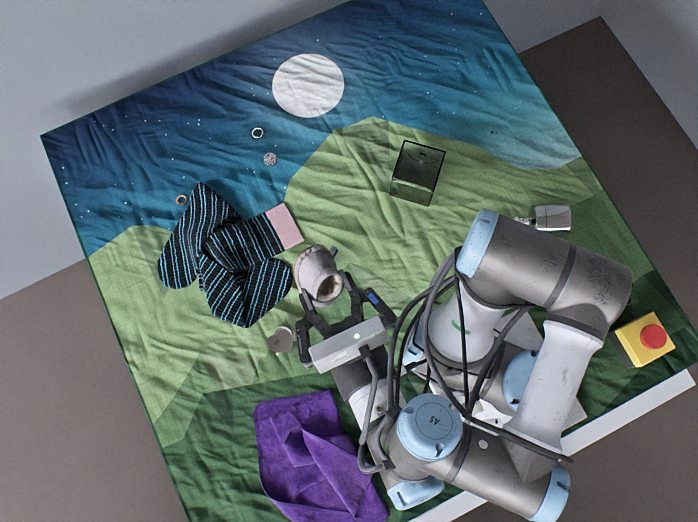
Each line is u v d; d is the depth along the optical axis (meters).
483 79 1.133
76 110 1.196
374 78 1.136
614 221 1.057
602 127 1.915
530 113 1.114
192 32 1.156
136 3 1.023
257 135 1.107
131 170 1.091
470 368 0.782
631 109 1.931
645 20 1.838
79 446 1.671
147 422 1.687
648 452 1.653
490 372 0.778
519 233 0.602
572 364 0.587
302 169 1.088
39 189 1.377
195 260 1.023
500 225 0.605
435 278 0.762
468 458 0.571
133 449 1.668
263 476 0.945
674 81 1.845
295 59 1.148
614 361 0.993
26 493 1.638
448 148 1.096
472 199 1.070
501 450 0.579
